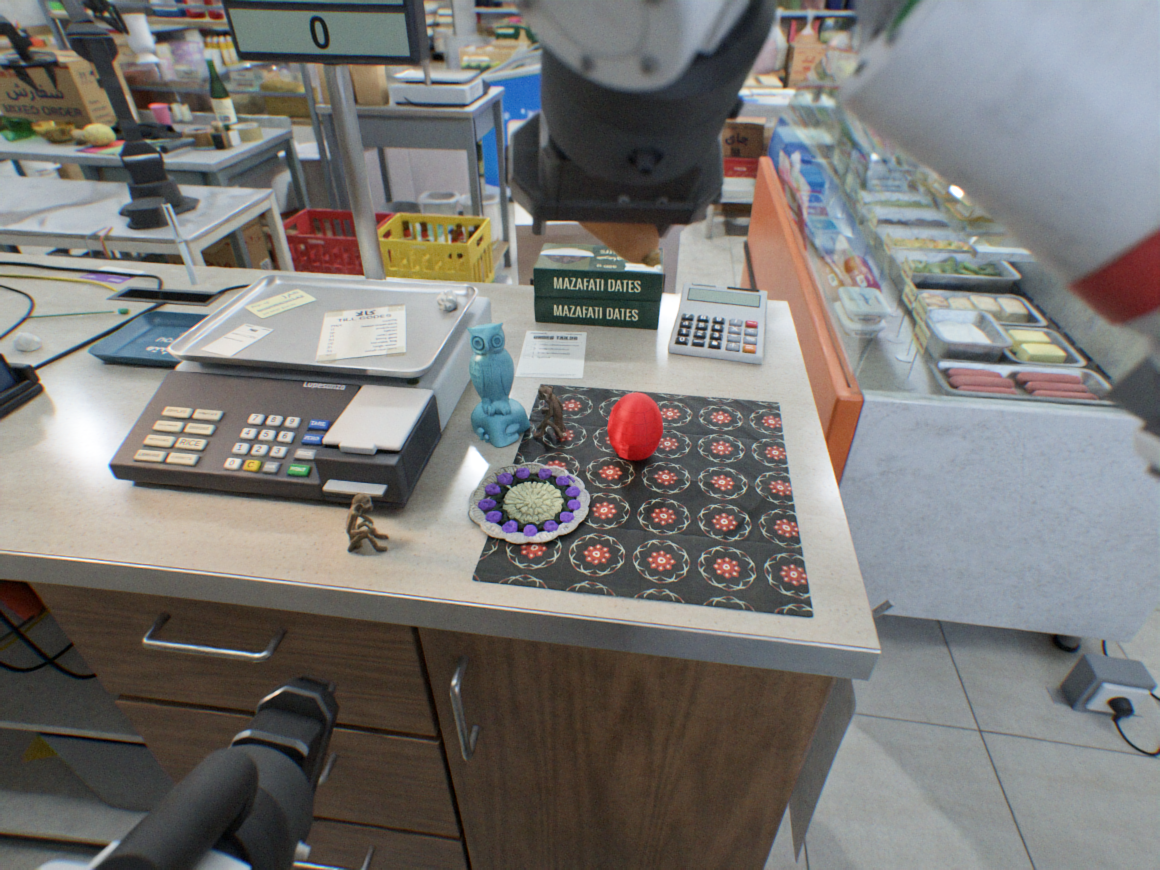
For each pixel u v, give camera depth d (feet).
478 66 16.386
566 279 3.146
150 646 2.149
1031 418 3.923
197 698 2.567
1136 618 4.714
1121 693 4.546
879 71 0.607
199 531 2.114
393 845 3.127
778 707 2.080
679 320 3.213
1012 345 4.328
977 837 4.099
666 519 2.159
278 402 2.365
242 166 7.917
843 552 2.046
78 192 7.031
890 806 4.233
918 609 4.970
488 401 2.430
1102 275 0.651
